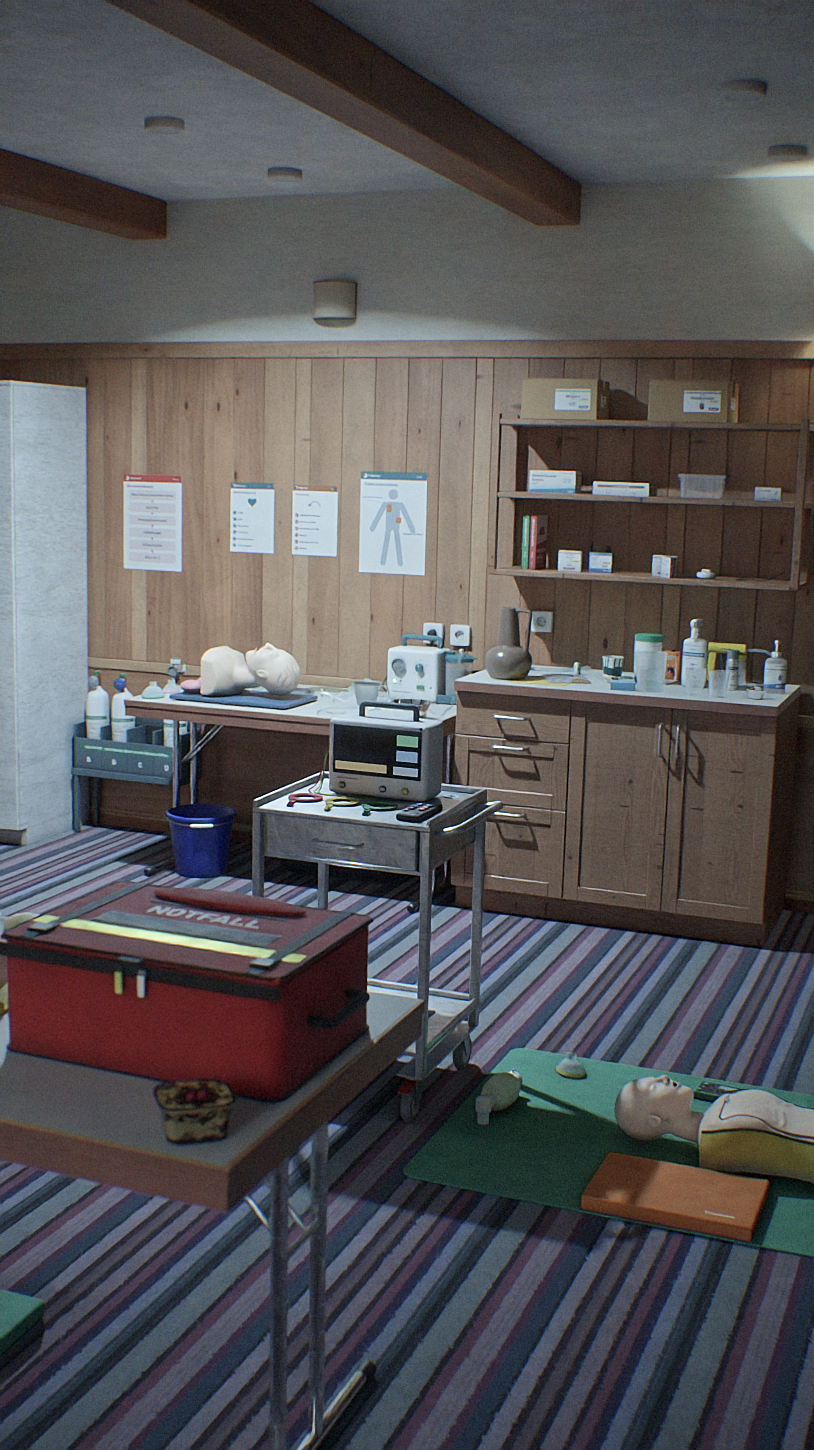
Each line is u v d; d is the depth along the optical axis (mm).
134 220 6355
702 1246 3390
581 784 5668
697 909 5579
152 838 6929
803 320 5703
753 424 5553
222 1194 2101
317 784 4318
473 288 6147
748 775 5442
